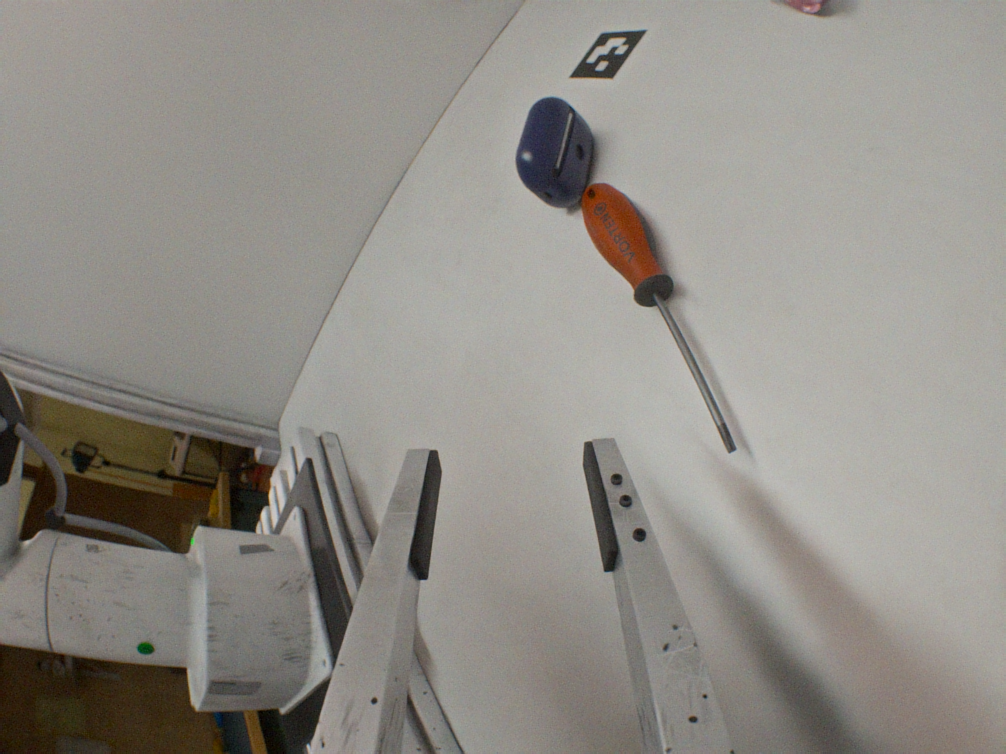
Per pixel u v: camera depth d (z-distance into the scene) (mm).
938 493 84
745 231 155
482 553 217
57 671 693
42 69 189
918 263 100
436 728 189
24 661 645
